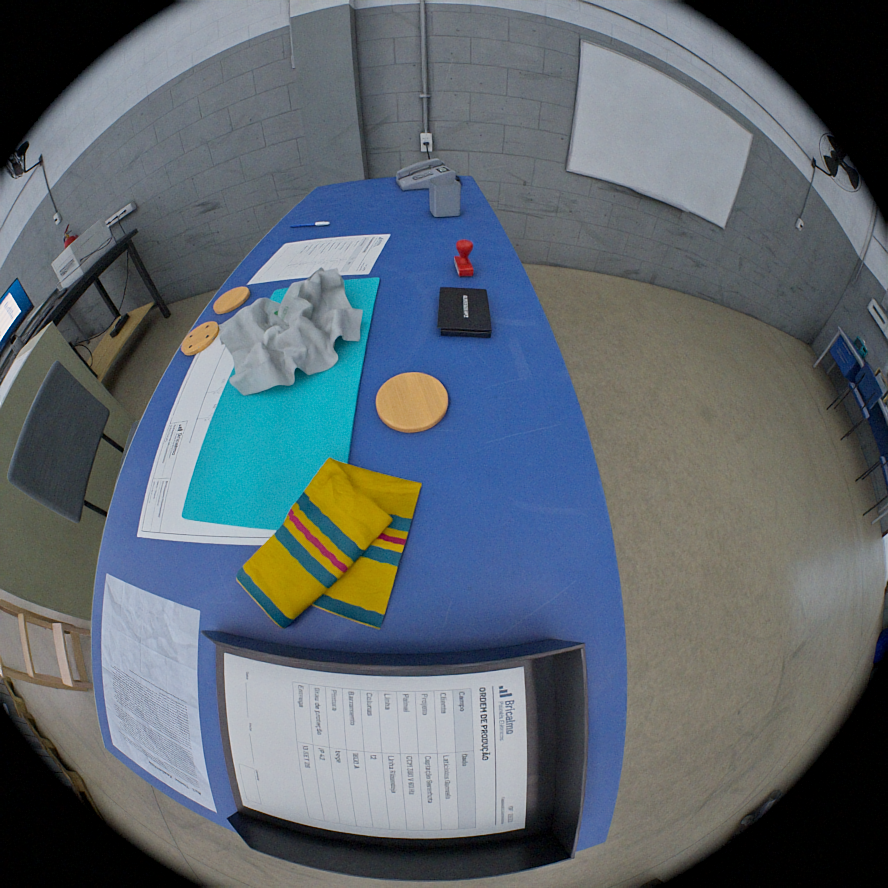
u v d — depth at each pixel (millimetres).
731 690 551
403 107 1053
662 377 1407
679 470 1118
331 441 359
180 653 220
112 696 154
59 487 394
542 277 1877
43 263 976
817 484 967
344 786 158
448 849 105
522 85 881
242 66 580
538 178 1416
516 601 268
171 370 451
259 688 211
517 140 1211
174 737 154
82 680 431
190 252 1658
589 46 510
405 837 119
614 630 242
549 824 118
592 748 173
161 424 386
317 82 777
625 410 1290
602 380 1384
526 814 132
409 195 873
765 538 885
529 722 198
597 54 547
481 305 470
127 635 215
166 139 818
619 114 889
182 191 1218
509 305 499
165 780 102
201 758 147
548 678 221
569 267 1967
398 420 365
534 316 483
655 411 1287
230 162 1165
